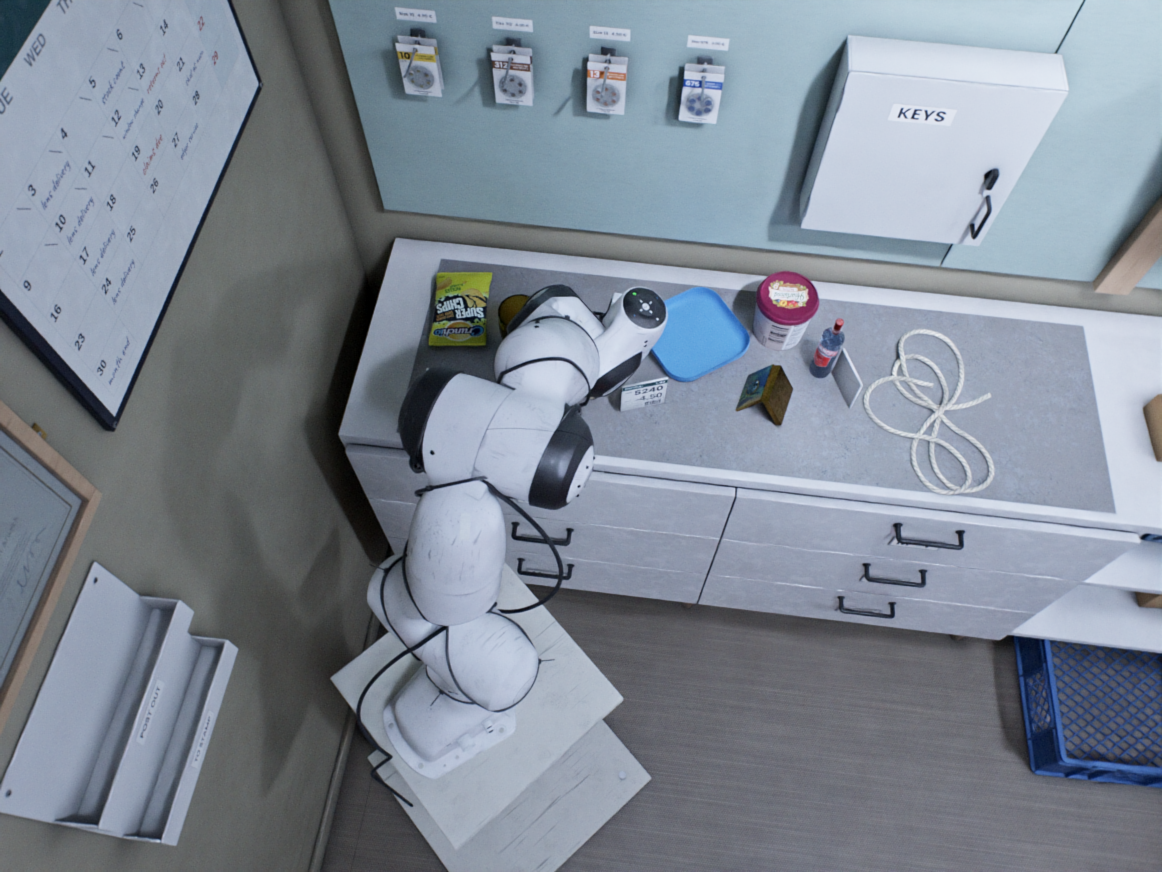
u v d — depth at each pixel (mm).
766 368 1639
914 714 2281
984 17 1255
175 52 1099
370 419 1632
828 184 1448
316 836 2063
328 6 1388
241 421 1425
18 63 839
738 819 2155
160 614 1205
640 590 2093
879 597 1954
